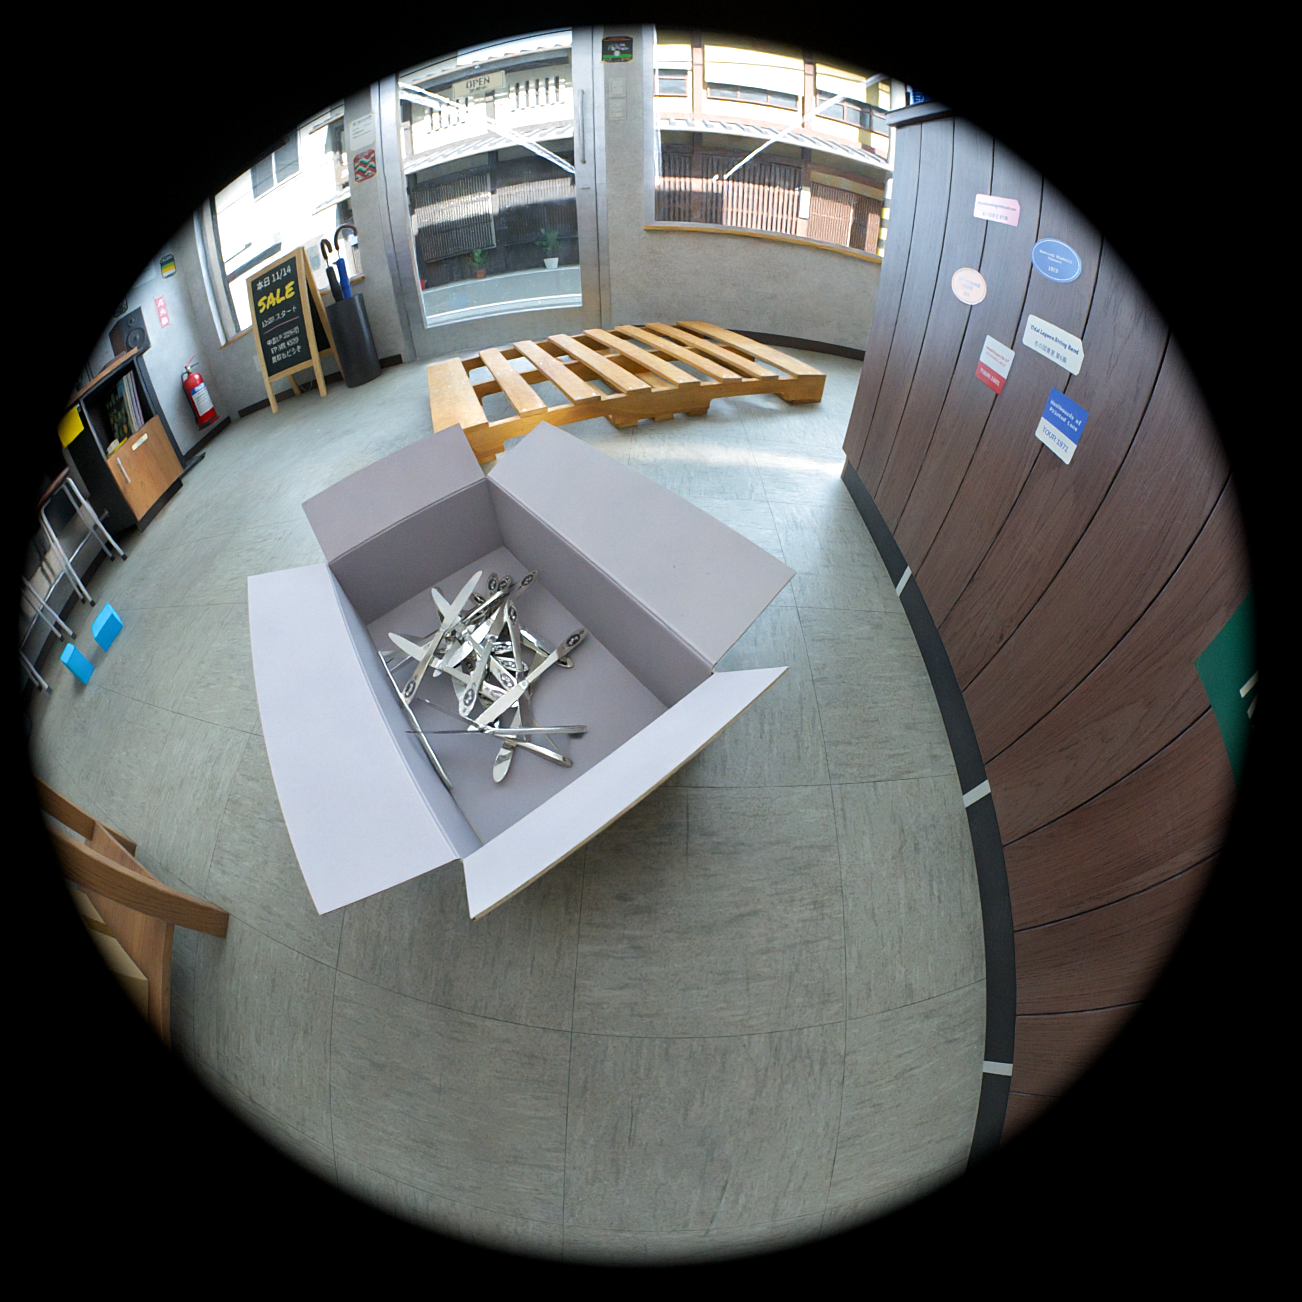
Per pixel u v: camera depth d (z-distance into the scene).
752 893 0.442
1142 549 0.194
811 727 0.570
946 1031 0.297
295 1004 0.311
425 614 0.693
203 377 1.474
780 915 0.424
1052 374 0.260
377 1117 0.235
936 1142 0.186
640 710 0.584
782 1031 0.338
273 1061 0.242
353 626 0.527
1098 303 0.150
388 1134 0.221
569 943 0.411
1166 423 0.129
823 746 0.552
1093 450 0.234
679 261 1.457
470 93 0.650
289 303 1.250
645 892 0.448
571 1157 0.240
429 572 0.713
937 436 0.521
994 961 0.326
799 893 0.438
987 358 0.361
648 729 0.392
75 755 0.441
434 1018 0.341
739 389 1.130
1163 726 0.168
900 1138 0.209
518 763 0.541
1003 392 0.352
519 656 0.610
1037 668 0.352
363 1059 0.287
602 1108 0.286
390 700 0.503
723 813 0.503
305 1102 0.216
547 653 0.633
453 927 0.413
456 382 1.151
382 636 0.665
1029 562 0.362
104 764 0.455
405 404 1.363
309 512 0.535
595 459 0.591
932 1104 0.231
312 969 0.349
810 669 0.627
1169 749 0.157
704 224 1.332
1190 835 0.110
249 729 0.555
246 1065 0.218
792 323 1.645
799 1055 0.316
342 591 0.590
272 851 0.439
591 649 0.649
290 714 0.353
